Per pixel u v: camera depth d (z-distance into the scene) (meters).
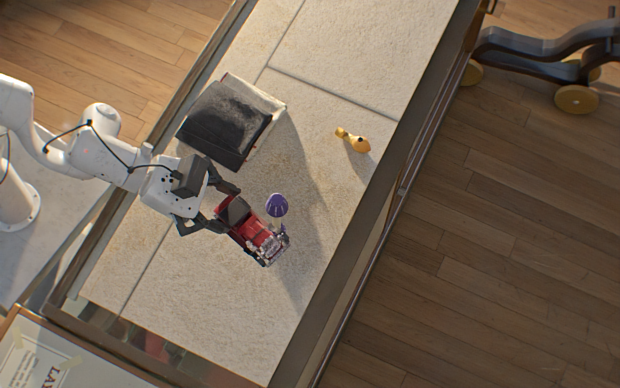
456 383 2.626
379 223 2.205
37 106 2.991
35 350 1.709
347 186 1.844
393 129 1.904
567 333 2.699
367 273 2.448
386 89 1.946
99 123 1.431
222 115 1.868
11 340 1.716
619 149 2.982
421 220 2.849
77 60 3.073
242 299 1.735
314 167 1.860
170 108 1.928
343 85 1.947
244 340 1.700
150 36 3.122
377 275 2.766
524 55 2.865
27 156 1.965
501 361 2.658
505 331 2.698
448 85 2.714
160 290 1.737
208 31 3.137
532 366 2.652
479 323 2.707
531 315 2.722
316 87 1.943
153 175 1.426
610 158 2.965
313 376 2.286
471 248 2.812
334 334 2.336
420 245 2.812
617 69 3.123
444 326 2.701
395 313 2.715
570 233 2.843
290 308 1.730
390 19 2.027
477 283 2.763
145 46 3.104
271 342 1.700
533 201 2.888
